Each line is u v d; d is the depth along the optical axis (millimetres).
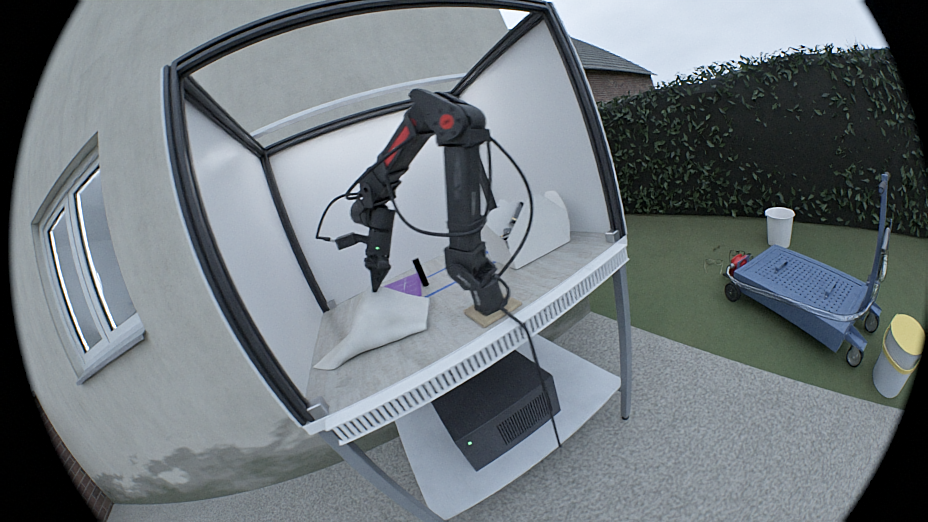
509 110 829
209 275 259
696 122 1869
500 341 447
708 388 751
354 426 344
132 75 362
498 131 933
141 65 381
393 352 496
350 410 357
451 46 1082
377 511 728
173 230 643
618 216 618
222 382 762
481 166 1123
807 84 665
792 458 236
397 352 492
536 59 627
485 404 746
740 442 457
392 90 805
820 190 899
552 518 576
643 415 823
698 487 424
